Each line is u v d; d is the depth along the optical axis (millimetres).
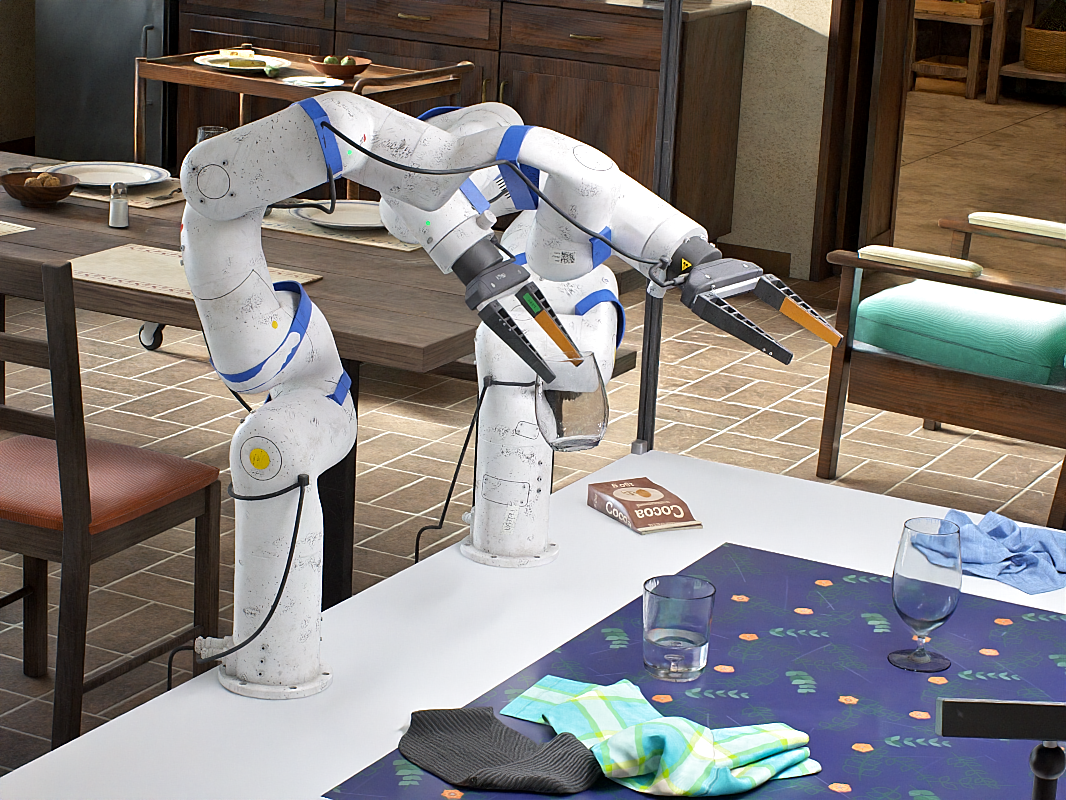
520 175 2586
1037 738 1894
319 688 2793
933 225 9345
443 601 3097
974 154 10912
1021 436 5872
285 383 2825
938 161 10694
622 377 7023
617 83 7981
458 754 2637
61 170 5335
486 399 3202
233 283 2694
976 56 12427
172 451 6138
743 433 6544
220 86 6694
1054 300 5743
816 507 3538
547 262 2637
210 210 2617
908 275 5938
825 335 2631
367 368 6977
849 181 8300
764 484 3631
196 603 4514
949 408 5962
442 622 3027
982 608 3170
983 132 11505
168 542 5492
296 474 2713
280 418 2713
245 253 2699
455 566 3223
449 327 4291
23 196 5035
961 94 12560
